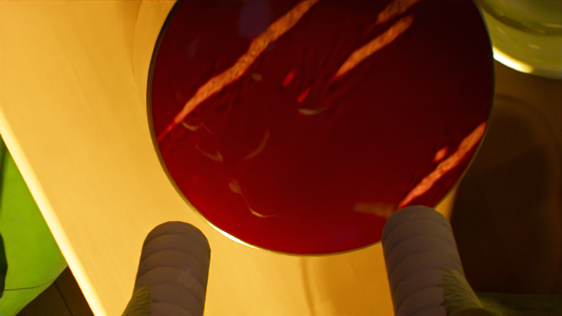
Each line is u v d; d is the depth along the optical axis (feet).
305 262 1.503
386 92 1.036
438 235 0.847
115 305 1.498
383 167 1.055
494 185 1.496
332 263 1.506
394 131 1.047
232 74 1.021
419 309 0.778
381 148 1.050
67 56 1.409
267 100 1.029
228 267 1.497
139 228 1.474
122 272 1.487
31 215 3.413
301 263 1.503
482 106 1.056
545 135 1.485
